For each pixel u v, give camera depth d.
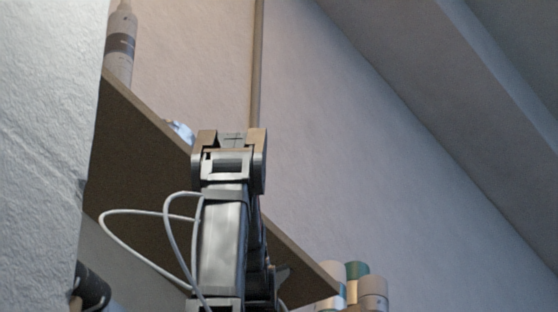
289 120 3.317
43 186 1.633
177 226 2.534
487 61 3.857
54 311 1.575
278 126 3.259
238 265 1.676
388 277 3.493
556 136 4.170
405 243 3.648
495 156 4.130
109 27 2.447
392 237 3.592
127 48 2.415
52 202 1.637
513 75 4.013
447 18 3.711
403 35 3.761
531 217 4.345
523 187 4.236
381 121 3.778
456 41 3.775
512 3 3.865
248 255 1.951
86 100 1.765
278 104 3.296
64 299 1.597
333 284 2.676
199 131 1.874
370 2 3.672
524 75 4.079
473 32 3.838
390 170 3.721
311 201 3.276
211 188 1.765
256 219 1.918
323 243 3.257
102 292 2.314
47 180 1.643
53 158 1.667
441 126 4.034
